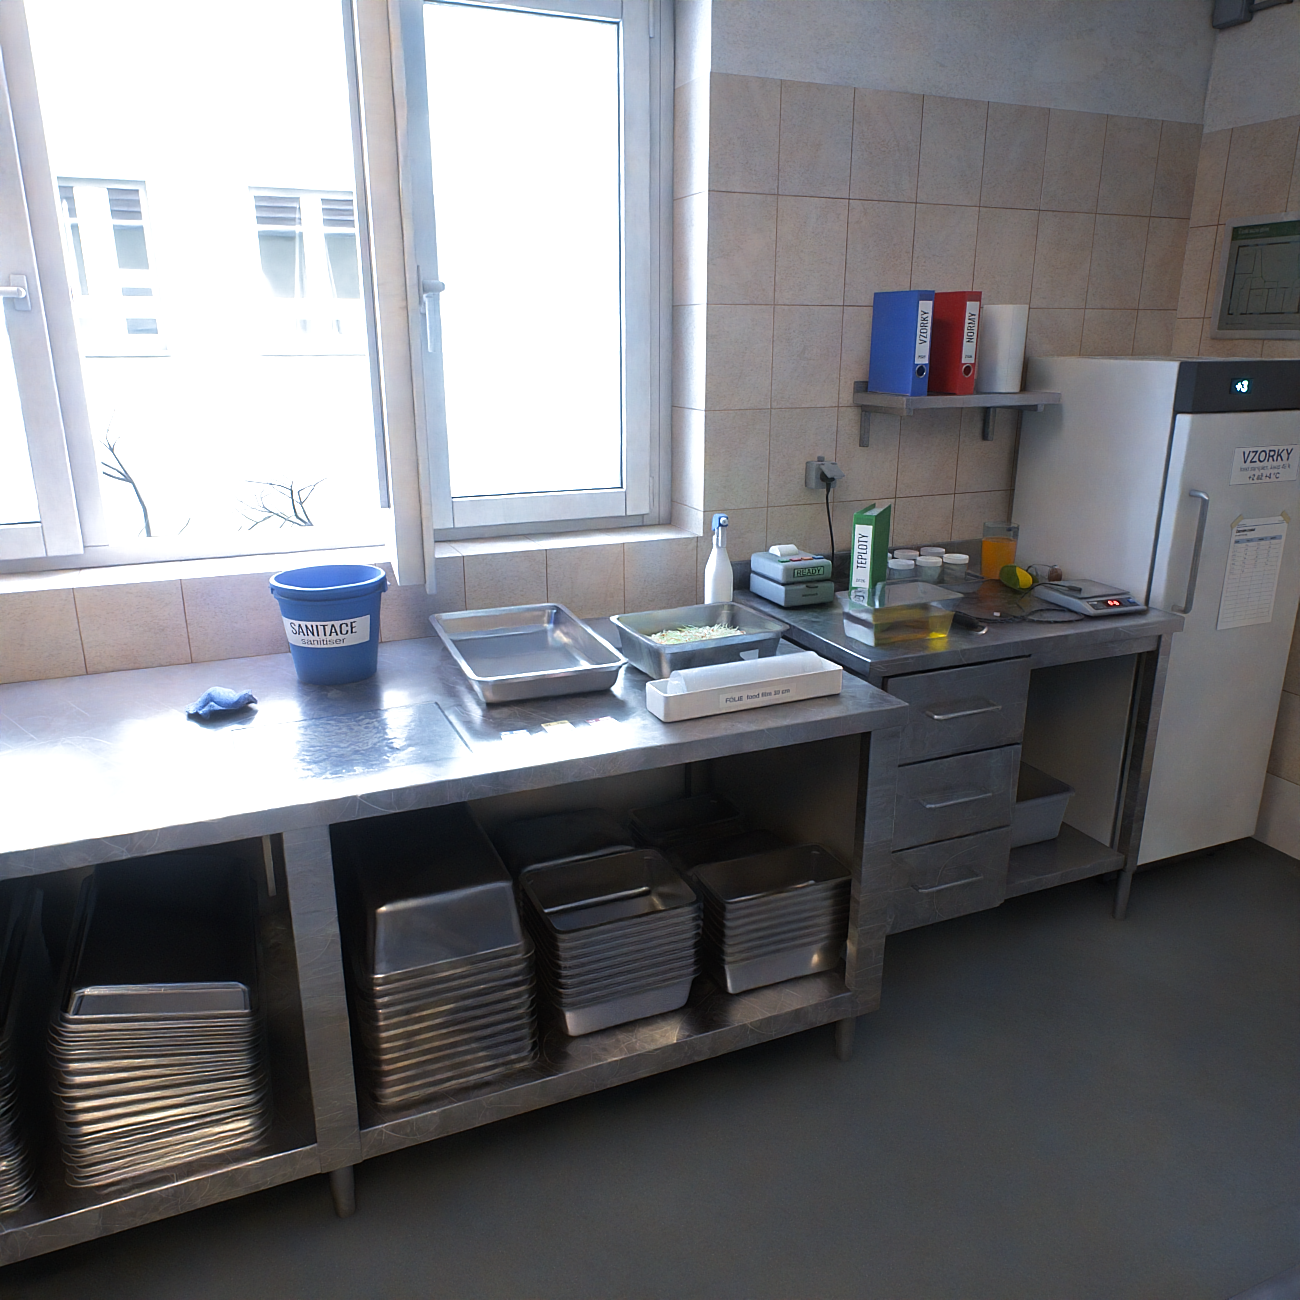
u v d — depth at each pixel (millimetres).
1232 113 3006
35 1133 1736
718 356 2675
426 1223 1872
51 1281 1757
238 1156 1755
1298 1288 785
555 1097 1958
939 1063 2283
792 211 2647
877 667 2233
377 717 1951
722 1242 1833
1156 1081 2228
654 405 2855
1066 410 2892
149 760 1754
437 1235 1847
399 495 1961
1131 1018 2433
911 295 2622
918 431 2984
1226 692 2870
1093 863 2739
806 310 2739
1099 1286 1748
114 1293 1735
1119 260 3102
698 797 2652
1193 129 3078
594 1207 1906
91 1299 1724
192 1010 1697
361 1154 1819
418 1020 1862
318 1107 1759
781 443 2817
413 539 1992
